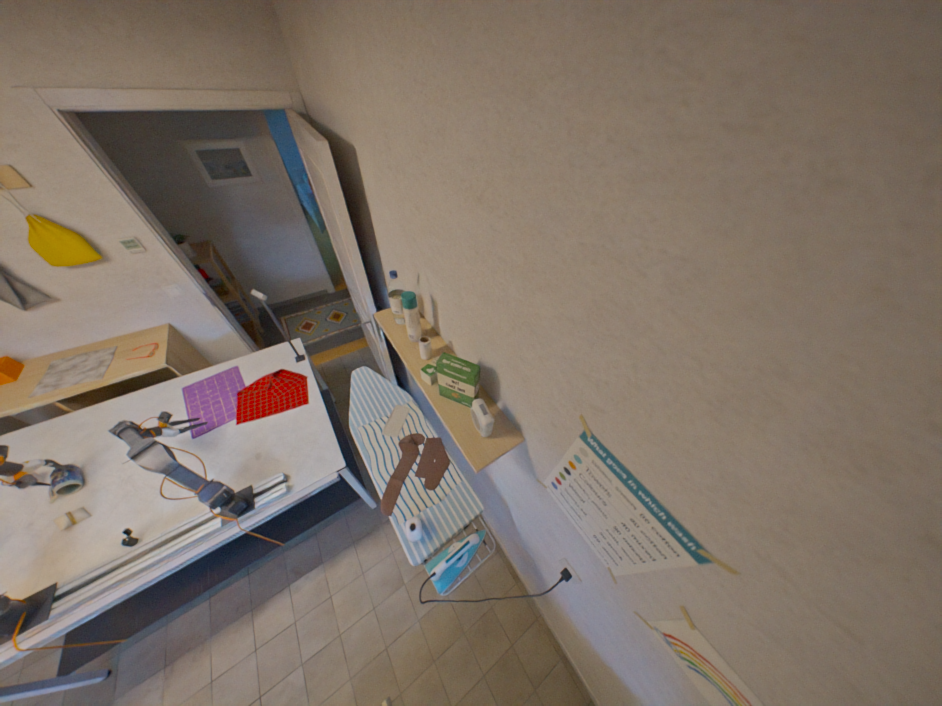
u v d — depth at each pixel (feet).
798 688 1.430
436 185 2.490
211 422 5.064
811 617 1.239
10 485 3.707
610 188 1.243
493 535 6.335
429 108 2.132
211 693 4.600
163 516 4.038
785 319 0.934
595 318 1.592
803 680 1.389
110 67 4.136
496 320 2.533
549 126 1.371
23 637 3.168
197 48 4.444
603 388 1.752
